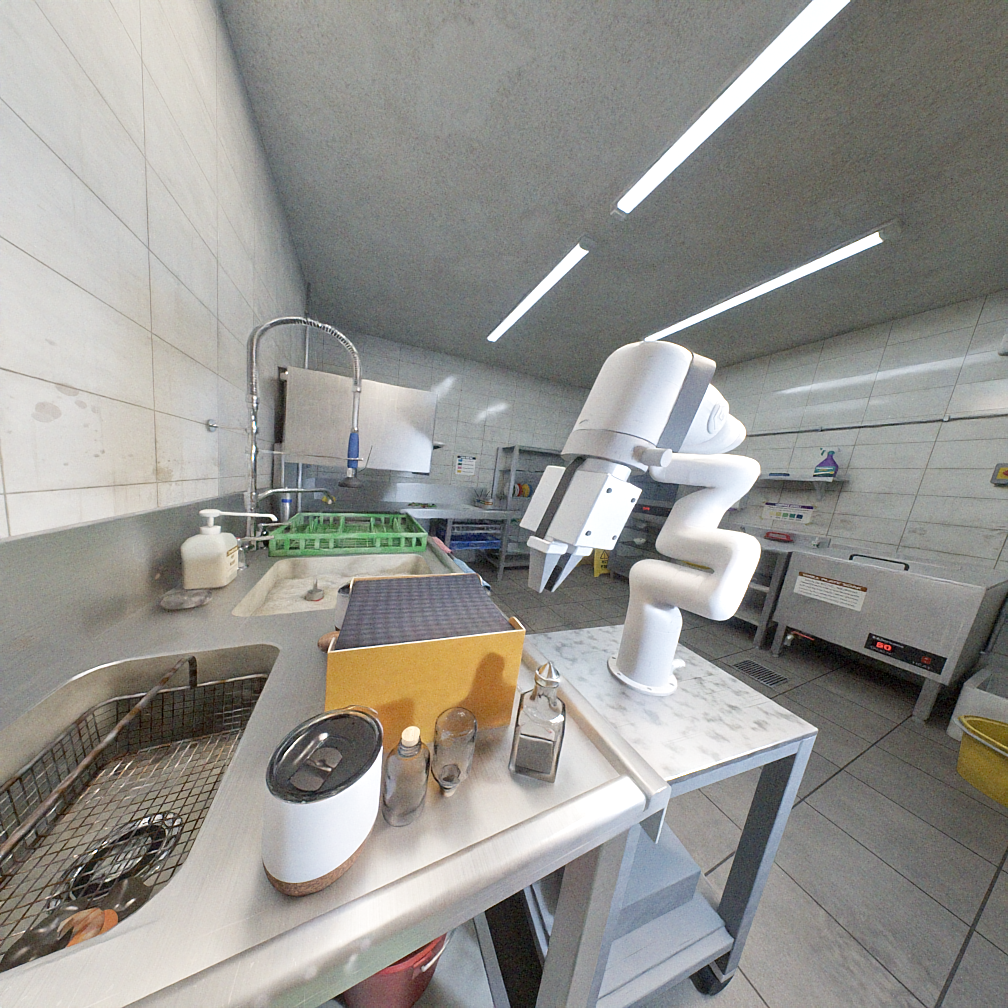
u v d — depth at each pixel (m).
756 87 0.802
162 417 0.642
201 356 0.775
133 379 0.556
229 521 0.948
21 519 0.388
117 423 0.527
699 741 0.450
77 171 0.429
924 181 1.036
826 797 0.985
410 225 1.388
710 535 0.519
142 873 0.323
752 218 1.222
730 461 0.528
